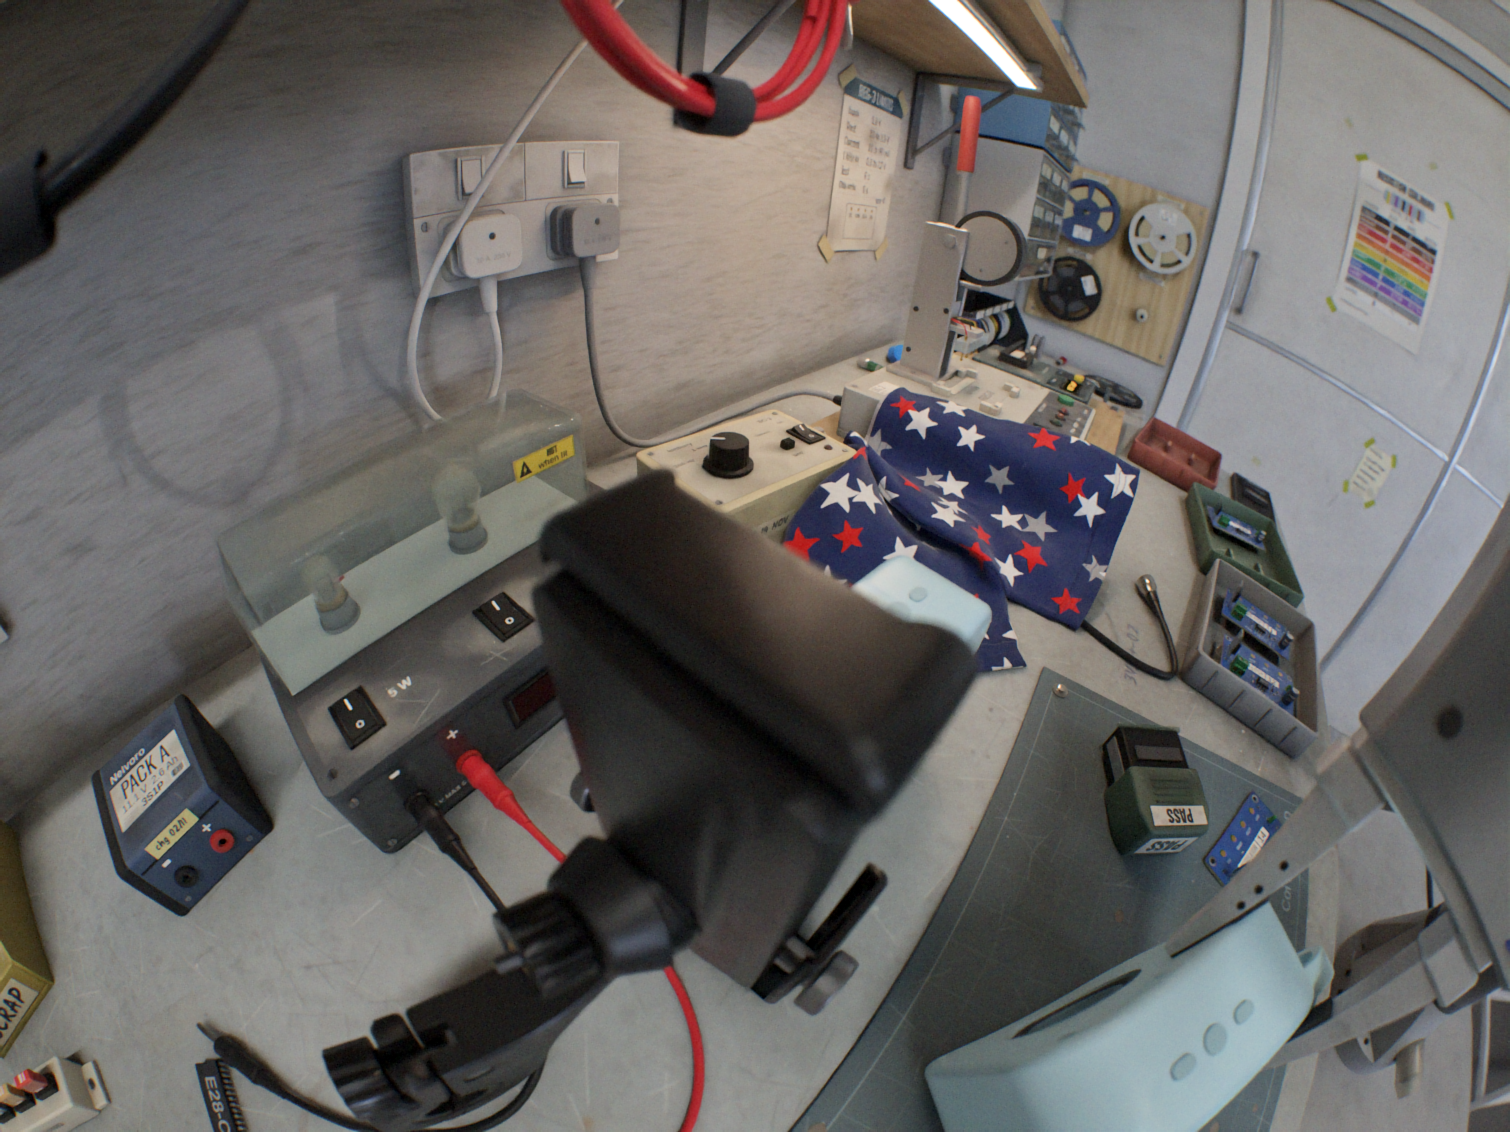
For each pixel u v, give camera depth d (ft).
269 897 0.452
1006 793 0.723
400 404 0.956
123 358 0.446
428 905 0.522
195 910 0.382
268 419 0.731
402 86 0.625
